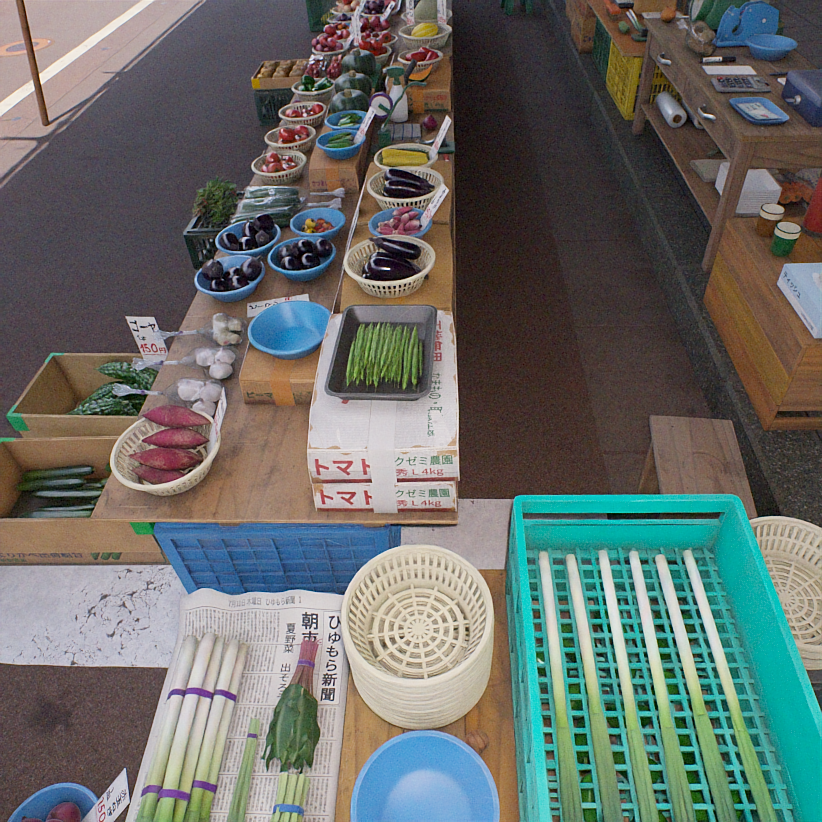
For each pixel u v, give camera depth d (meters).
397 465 1.231
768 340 1.700
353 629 1.012
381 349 1.338
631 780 0.877
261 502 1.381
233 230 2.136
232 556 1.488
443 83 2.898
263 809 1.101
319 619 1.333
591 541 1.134
